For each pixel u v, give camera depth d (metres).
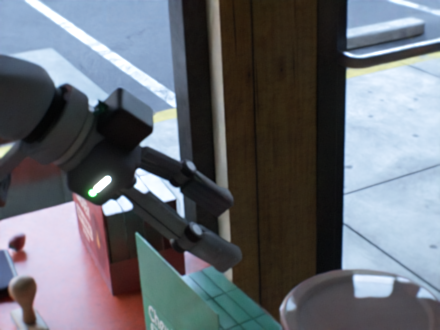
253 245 1.427
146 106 0.425
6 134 0.395
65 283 0.980
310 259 1.510
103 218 0.904
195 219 1.405
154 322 0.823
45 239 1.086
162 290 0.776
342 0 1.387
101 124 0.409
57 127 0.395
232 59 1.265
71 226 1.117
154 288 0.796
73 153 0.408
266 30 1.276
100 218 0.913
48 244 1.073
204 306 0.688
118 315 0.911
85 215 1.009
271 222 1.428
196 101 1.313
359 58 1.370
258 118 1.331
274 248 1.455
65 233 1.099
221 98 1.289
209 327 0.691
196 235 0.439
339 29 1.407
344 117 1.487
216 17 1.235
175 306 0.754
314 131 1.401
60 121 0.396
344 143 1.510
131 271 0.946
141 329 0.884
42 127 0.398
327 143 1.421
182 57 1.284
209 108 1.330
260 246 1.436
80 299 0.945
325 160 1.433
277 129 1.359
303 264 1.506
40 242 1.079
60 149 0.401
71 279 0.988
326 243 1.510
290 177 1.412
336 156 1.512
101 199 0.420
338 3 1.386
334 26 1.335
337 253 1.609
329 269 1.540
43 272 1.006
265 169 1.378
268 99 1.327
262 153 1.362
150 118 0.419
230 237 1.394
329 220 1.492
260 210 1.406
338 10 1.391
